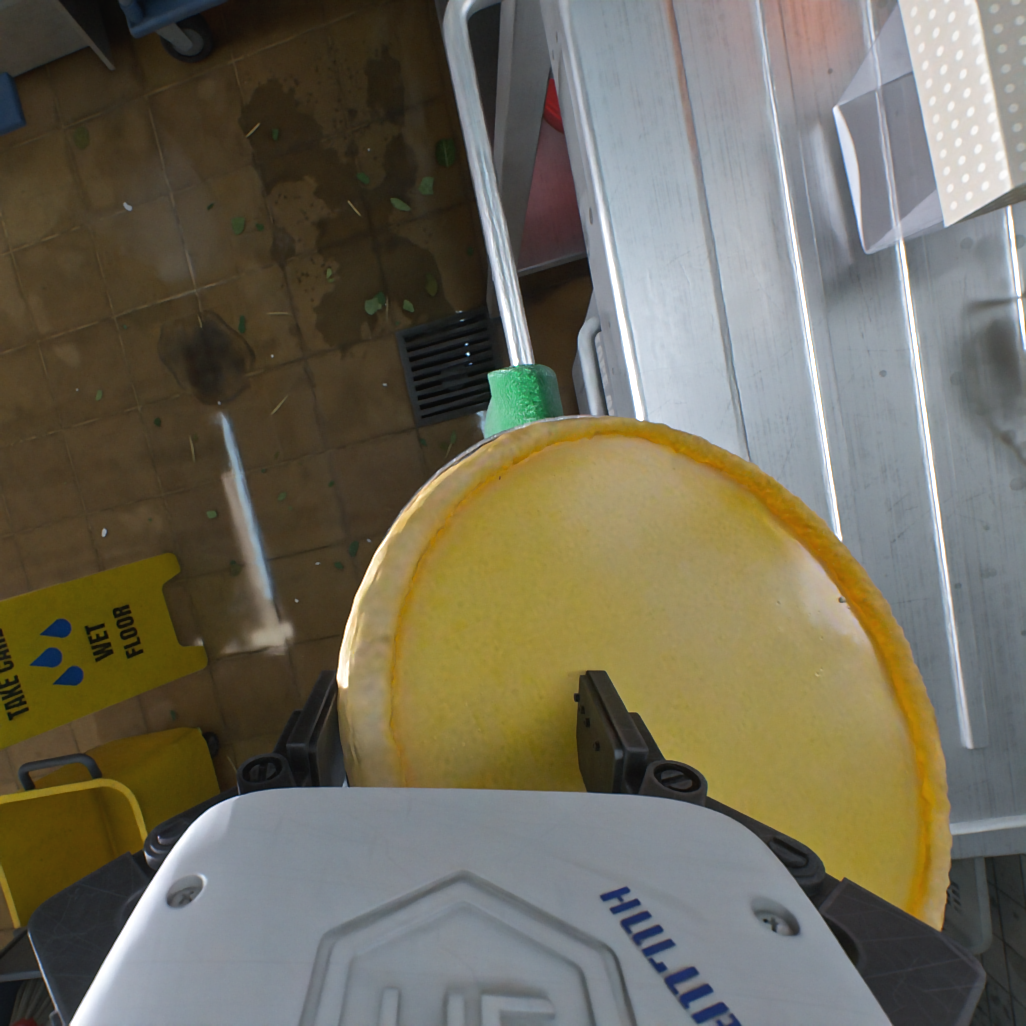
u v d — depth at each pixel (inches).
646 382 10.71
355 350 44.13
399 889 2.99
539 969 2.58
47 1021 31.98
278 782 4.75
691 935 2.69
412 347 43.91
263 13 41.75
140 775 38.05
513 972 2.57
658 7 9.87
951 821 11.16
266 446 46.15
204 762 45.57
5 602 34.42
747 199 10.21
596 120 10.24
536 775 6.26
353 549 46.21
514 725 6.39
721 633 7.46
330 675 6.35
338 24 41.14
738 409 10.59
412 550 6.62
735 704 7.15
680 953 2.61
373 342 43.85
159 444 47.41
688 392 10.64
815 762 7.15
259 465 46.45
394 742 5.94
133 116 44.07
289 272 44.02
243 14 41.95
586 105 10.26
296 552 47.01
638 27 9.95
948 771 11.04
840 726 7.41
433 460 44.43
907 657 7.84
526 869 3.08
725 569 7.81
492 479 7.40
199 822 3.64
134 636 42.61
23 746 53.30
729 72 9.98
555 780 6.30
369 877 3.08
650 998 2.41
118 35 43.38
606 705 5.48
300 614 47.70
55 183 45.64
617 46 10.03
